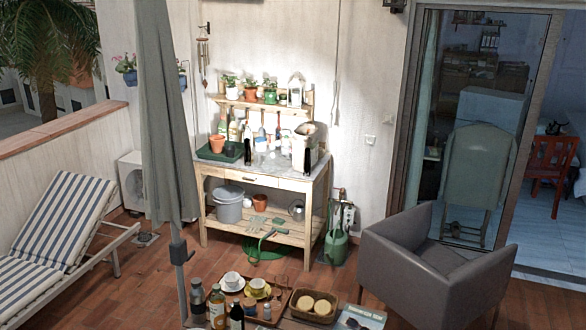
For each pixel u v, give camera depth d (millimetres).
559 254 3932
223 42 3713
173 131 1787
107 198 3357
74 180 3476
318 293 2281
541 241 4110
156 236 4099
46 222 3317
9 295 2832
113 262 3502
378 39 3277
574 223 4398
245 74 3758
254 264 3753
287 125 3811
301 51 3513
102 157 4109
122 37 4036
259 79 3732
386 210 3835
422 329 2681
